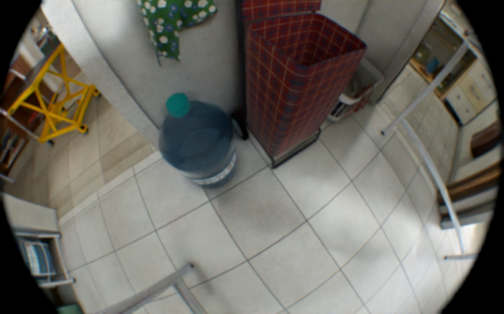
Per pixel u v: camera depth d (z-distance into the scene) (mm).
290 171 846
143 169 842
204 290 599
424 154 665
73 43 203
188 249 683
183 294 428
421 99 570
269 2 349
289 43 522
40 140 760
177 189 803
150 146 901
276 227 735
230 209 770
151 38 309
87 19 194
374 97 984
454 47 747
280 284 617
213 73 606
